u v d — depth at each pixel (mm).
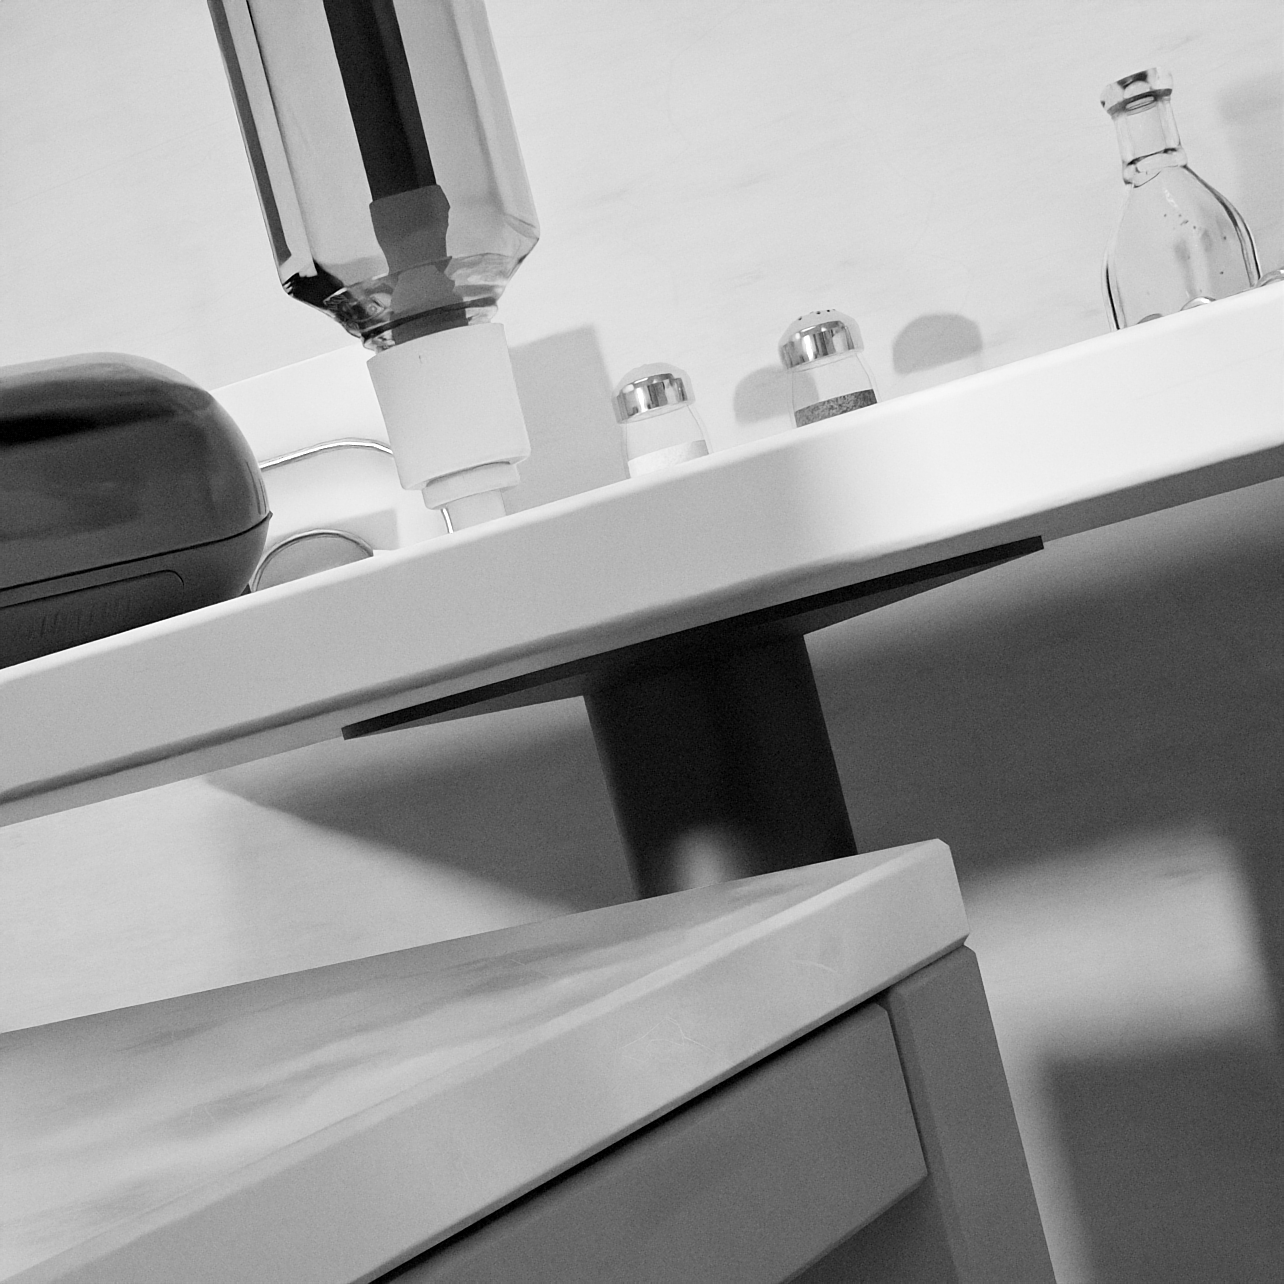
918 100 1060
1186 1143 1111
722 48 1082
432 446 528
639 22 1091
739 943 312
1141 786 1087
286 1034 340
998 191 1057
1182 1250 1121
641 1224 287
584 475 1139
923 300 1076
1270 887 1077
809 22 1068
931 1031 351
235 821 1230
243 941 1241
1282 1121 1095
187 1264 224
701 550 431
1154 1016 1104
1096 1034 1114
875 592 674
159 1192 232
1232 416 399
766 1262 308
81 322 1204
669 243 1106
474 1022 296
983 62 1049
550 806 1176
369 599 452
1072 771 1095
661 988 295
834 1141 327
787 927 322
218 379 1187
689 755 748
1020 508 413
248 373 1182
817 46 1069
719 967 306
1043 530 638
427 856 1201
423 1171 253
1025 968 1118
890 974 343
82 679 474
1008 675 1095
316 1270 238
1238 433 399
